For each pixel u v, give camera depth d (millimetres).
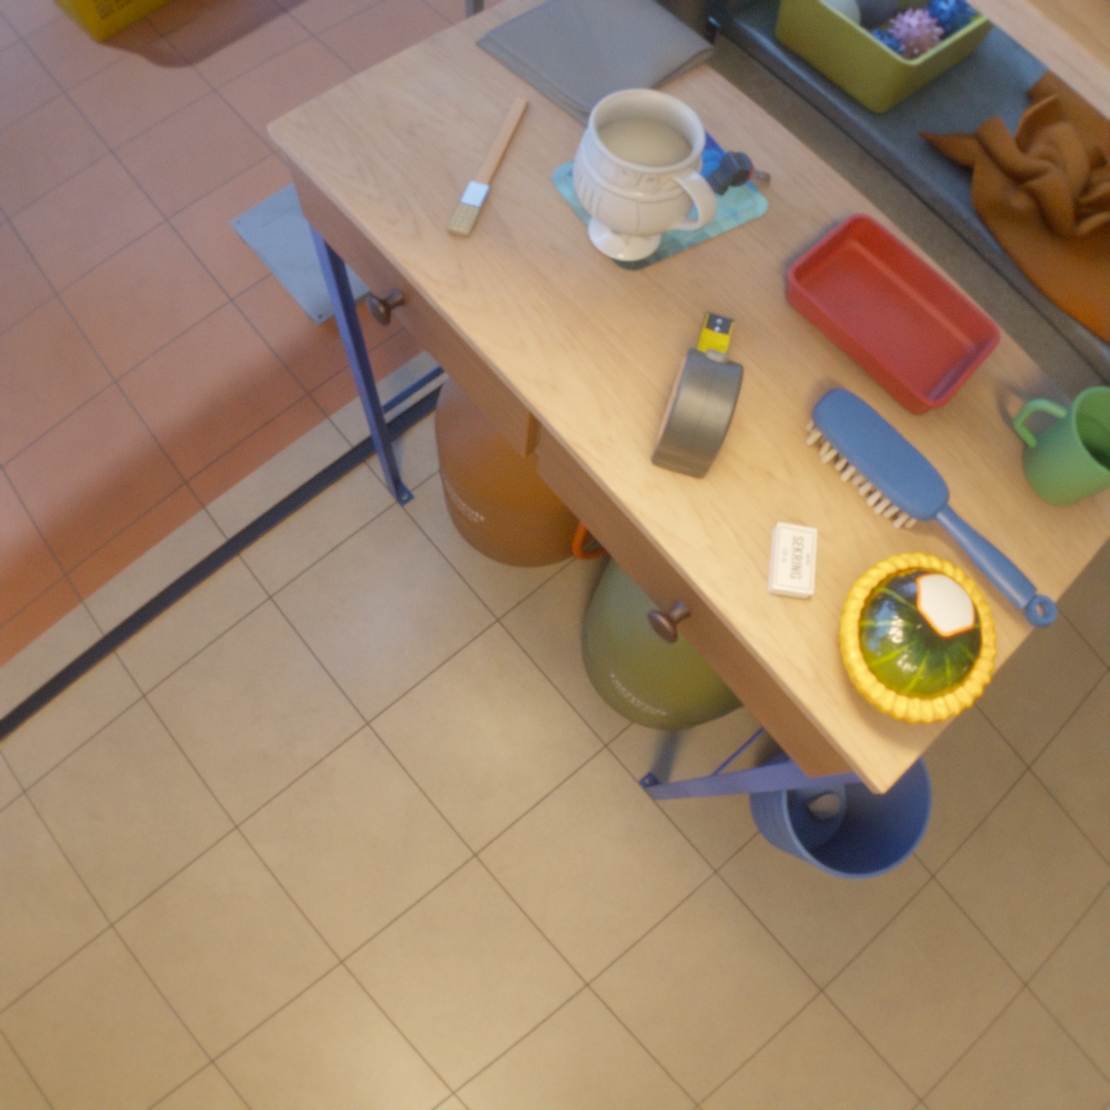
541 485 1212
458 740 1529
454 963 1415
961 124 849
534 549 1412
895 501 614
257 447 1672
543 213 713
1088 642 1646
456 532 1642
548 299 687
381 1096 1338
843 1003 1421
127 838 1440
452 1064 1362
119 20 1969
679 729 1427
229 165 1877
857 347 664
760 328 691
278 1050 1350
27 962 1359
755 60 893
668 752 1543
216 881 1430
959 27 839
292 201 1818
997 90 872
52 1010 1338
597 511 708
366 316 1770
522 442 750
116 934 1388
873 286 708
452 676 1562
